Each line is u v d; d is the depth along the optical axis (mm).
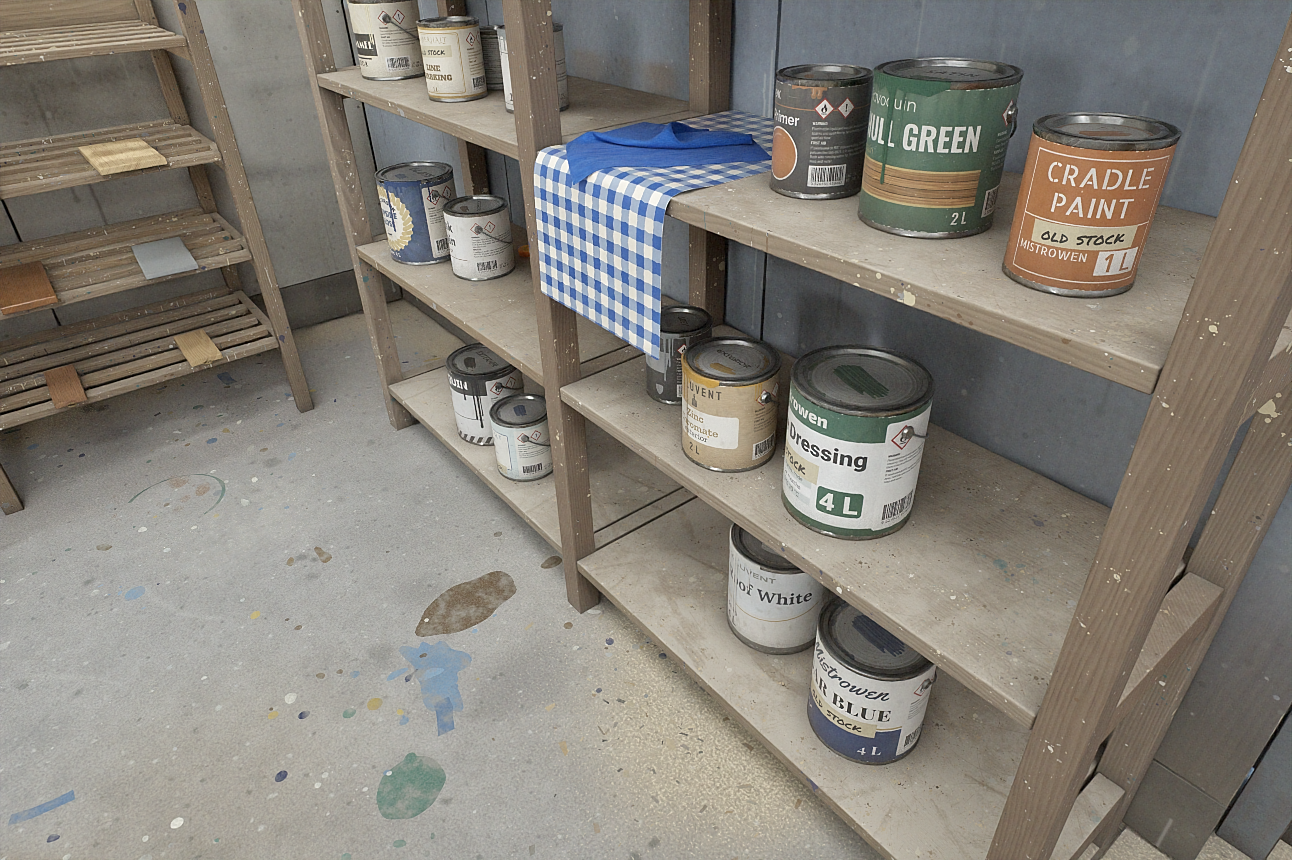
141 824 1329
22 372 2192
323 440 2284
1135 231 677
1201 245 802
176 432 2340
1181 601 942
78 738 1473
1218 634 1047
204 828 1321
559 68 1369
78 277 2029
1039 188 689
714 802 1335
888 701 1139
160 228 2343
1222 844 1254
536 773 1388
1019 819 882
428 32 1438
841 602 1237
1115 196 657
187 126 2357
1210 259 547
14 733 1485
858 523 1030
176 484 2126
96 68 2230
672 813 1321
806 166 936
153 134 2239
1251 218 520
